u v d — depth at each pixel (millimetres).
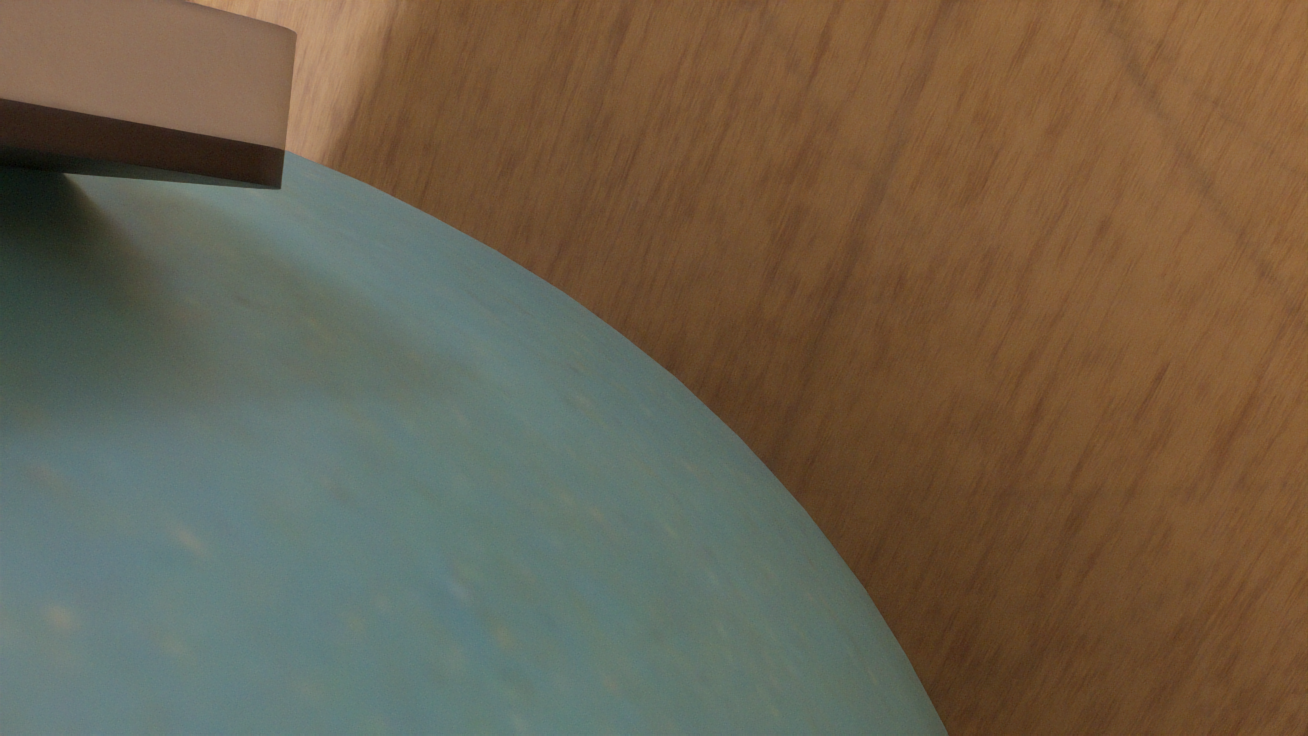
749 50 172
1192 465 158
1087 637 167
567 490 96
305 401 85
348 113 200
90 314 81
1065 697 170
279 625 73
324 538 78
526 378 104
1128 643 165
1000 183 162
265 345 88
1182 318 156
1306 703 158
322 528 79
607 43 180
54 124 71
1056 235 160
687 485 110
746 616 102
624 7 178
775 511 124
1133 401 160
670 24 176
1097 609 166
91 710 64
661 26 177
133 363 80
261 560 75
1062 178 159
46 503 70
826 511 179
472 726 76
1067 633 168
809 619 111
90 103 72
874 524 176
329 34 199
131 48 74
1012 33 158
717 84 175
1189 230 154
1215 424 156
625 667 87
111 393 77
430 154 195
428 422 91
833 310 174
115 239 89
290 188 111
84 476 72
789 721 98
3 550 67
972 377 167
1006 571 170
